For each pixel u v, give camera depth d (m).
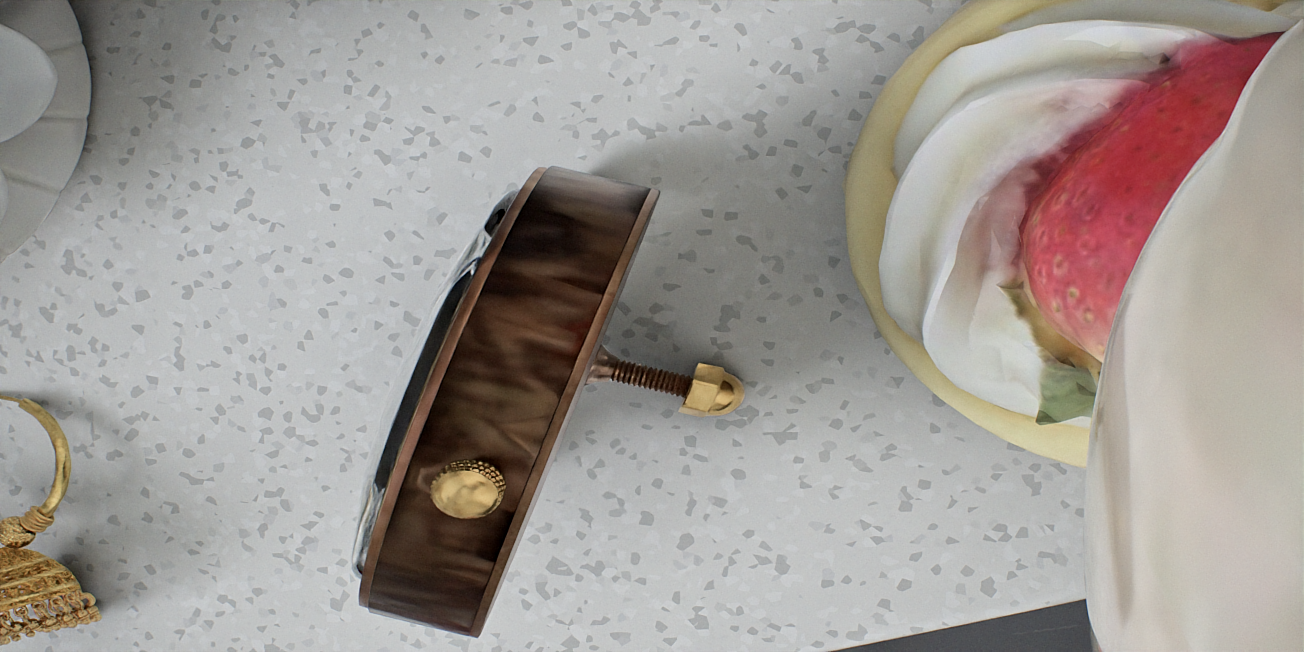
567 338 0.190
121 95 0.271
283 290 0.270
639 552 0.262
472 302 0.191
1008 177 0.188
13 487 0.292
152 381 0.280
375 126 0.260
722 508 0.257
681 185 0.249
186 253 0.273
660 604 0.263
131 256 0.276
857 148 0.206
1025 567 0.246
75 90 0.269
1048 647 0.521
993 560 0.247
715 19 0.243
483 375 0.188
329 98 0.262
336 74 0.261
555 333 0.190
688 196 0.249
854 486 0.251
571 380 0.189
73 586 0.283
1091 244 0.174
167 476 0.282
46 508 0.281
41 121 0.266
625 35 0.247
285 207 0.267
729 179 0.247
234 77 0.265
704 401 0.246
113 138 0.273
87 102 0.271
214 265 0.272
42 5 0.262
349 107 0.261
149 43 0.268
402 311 0.265
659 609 0.263
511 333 0.189
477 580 0.196
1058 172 0.187
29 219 0.271
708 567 0.259
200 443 0.279
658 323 0.254
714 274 0.251
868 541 0.252
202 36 0.266
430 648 0.275
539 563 0.267
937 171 0.192
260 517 0.279
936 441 0.246
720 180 0.248
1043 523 0.244
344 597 0.277
